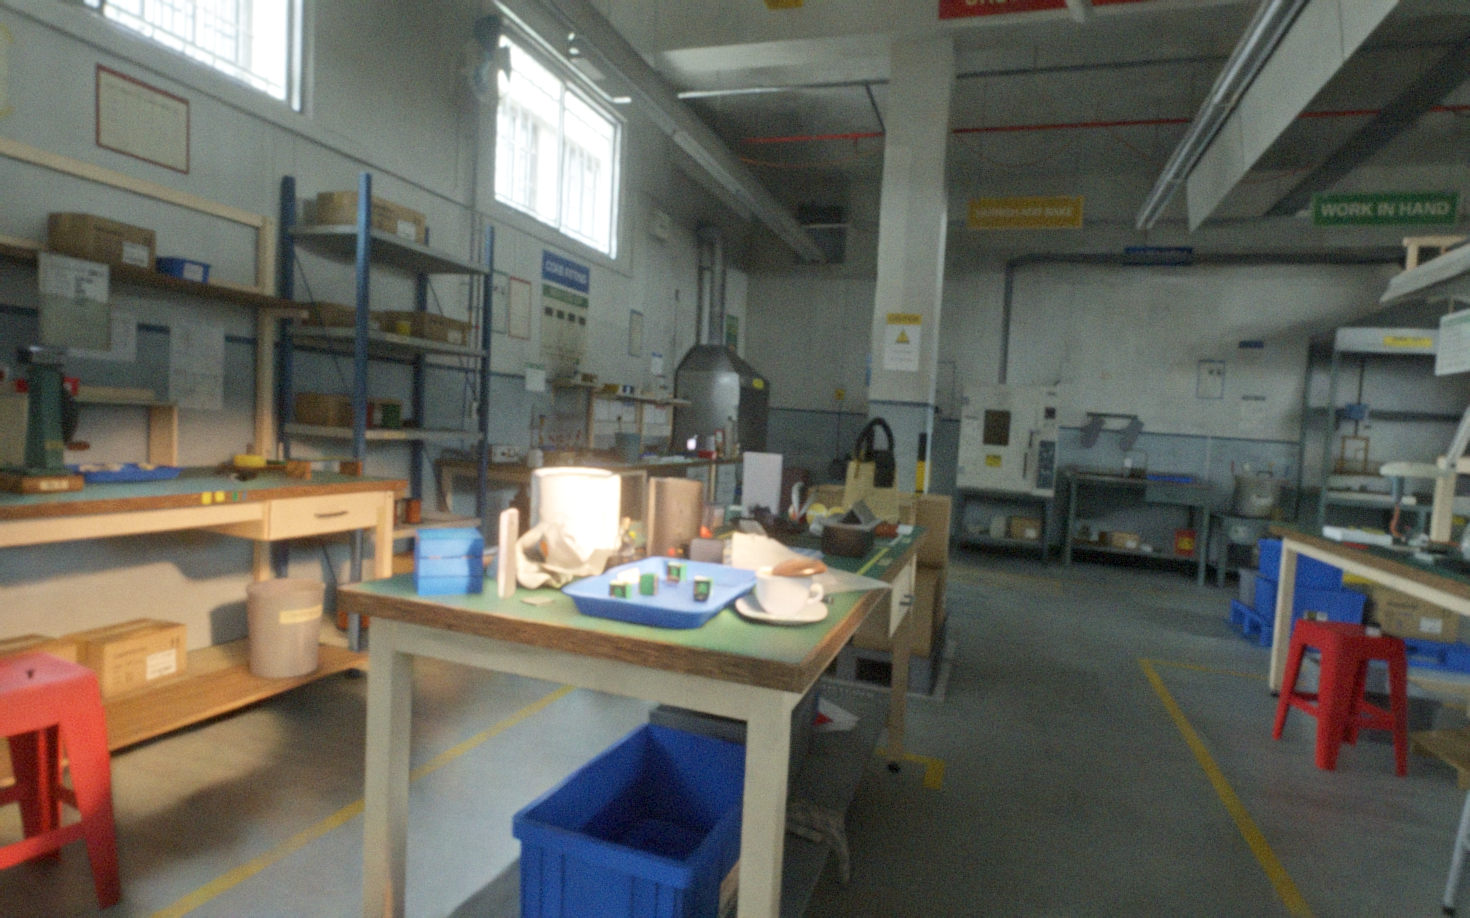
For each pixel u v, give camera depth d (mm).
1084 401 7994
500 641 1240
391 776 1322
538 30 4929
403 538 4116
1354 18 2744
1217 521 7656
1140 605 6025
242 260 3156
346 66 3569
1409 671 4617
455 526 3812
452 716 2952
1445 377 6997
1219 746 3208
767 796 1103
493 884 1582
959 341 8360
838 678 3715
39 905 1743
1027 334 8142
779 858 1134
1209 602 6355
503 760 2617
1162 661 4453
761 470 2629
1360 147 5356
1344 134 6474
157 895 1805
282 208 3286
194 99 2931
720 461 6436
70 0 2587
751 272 9022
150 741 2571
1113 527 7954
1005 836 2352
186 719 2430
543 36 4983
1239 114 4040
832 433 8835
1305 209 6671
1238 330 7537
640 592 1370
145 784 2296
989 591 6149
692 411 7222
